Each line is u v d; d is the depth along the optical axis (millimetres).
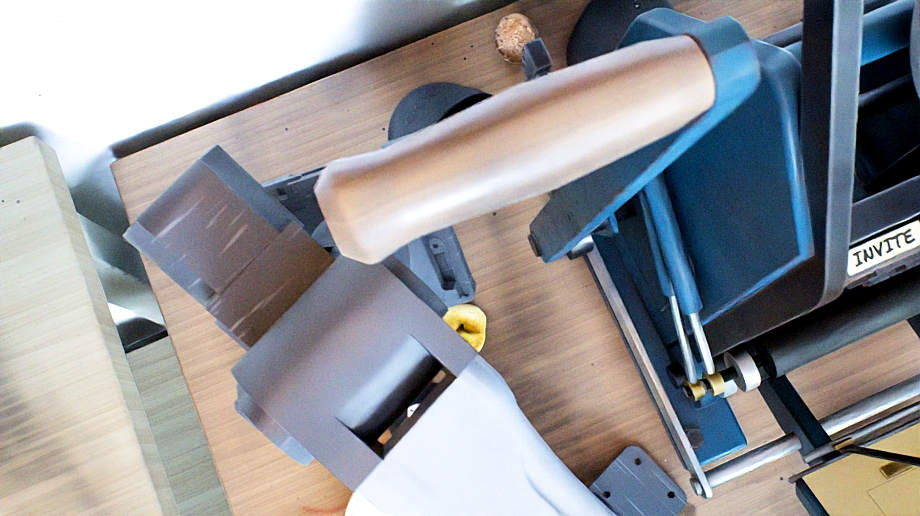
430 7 876
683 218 588
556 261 830
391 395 321
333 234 233
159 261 376
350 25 845
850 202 406
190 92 837
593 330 815
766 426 794
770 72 394
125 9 685
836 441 680
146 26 716
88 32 692
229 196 355
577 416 797
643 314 798
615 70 238
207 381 804
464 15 920
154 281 826
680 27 473
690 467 724
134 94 801
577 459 788
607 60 242
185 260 351
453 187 233
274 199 394
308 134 859
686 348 675
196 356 810
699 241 576
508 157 233
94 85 762
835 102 364
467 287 507
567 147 235
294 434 308
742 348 638
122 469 689
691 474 731
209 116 895
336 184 230
